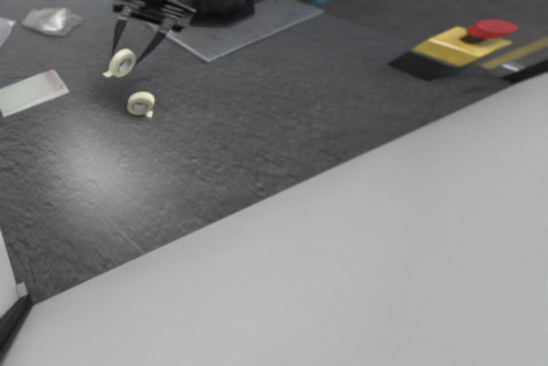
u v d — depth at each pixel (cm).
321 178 29.1
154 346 9.1
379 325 5.7
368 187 16.9
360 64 41.4
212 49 49.8
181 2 60.4
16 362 13.9
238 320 8.3
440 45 34.9
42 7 79.4
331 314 6.7
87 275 32.2
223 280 12.2
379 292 6.7
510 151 12.1
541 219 6.7
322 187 23.7
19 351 15.6
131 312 13.6
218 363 6.8
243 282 11.0
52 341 14.7
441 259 6.9
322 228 13.2
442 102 34.9
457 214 8.7
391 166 19.8
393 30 146.4
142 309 13.3
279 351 6.2
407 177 15.3
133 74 52.1
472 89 35.0
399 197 12.7
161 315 11.4
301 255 11.1
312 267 9.6
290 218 18.0
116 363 9.1
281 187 33.1
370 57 41.7
